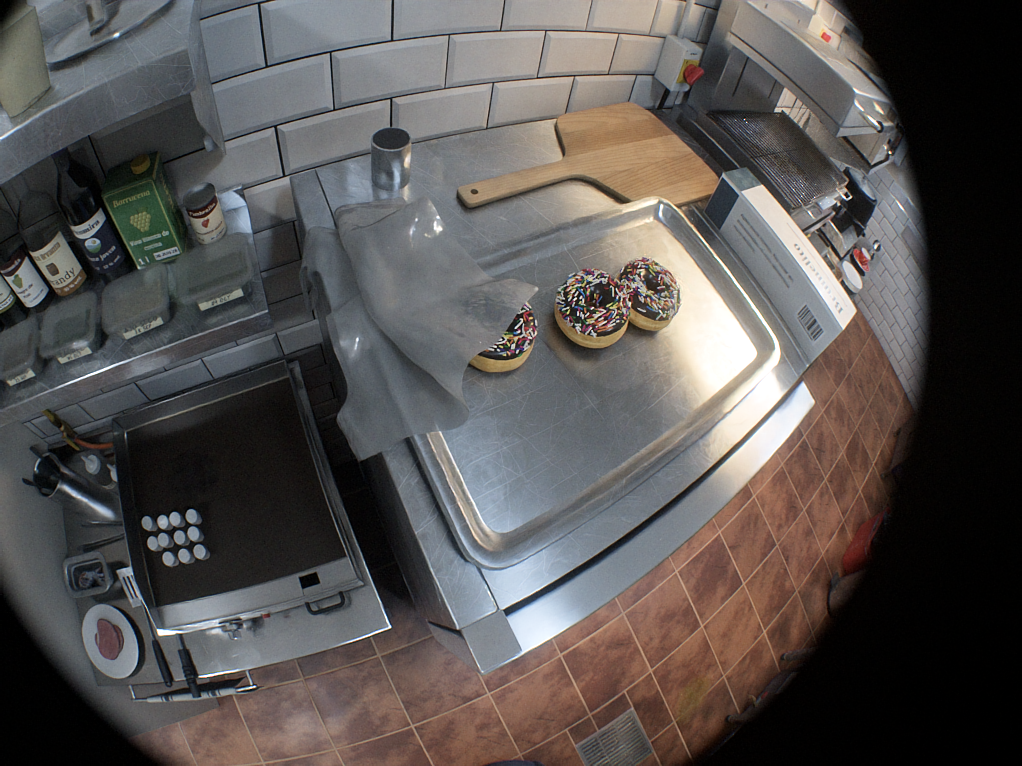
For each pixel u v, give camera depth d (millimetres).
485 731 1246
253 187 739
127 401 979
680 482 436
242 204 734
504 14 673
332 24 577
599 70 843
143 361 573
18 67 204
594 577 397
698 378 495
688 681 1294
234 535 791
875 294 2422
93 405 925
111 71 252
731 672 1275
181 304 617
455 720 1276
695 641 1408
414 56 676
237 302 626
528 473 428
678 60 813
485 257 558
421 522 411
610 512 419
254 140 669
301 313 1042
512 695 1341
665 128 837
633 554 409
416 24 631
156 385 990
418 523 410
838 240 1612
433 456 415
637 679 1340
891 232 2127
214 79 559
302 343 1129
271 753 1110
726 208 649
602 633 1483
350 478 1853
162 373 974
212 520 802
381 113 738
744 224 619
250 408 953
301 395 1175
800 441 1968
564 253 595
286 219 822
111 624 722
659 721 1196
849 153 1217
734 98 932
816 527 1646
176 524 750
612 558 408
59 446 935
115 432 824
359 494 1816
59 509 877
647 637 1452
